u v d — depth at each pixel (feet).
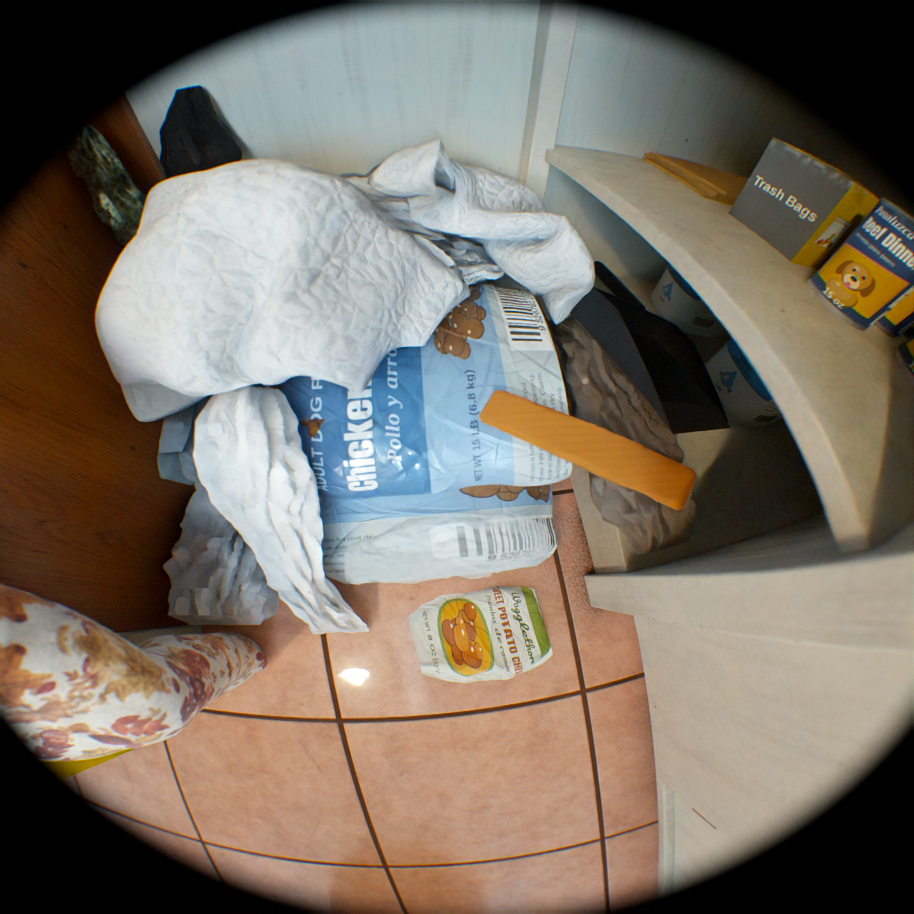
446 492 1.255
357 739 1.119
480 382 1.116
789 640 0.402
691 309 1.535
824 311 0.557
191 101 0.502
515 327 1.193
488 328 1.187
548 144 0.950
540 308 1.284
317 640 1.319
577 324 1.387
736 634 0.546
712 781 0.524
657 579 0.870
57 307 0.687
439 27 0.462
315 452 1.069
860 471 0.364
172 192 0.556
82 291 0.788
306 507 1.005
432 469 1.091
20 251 0.452
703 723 0.645
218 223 0.553
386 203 0.863
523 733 1.149
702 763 0.594
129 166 0.657
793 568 0.421
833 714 0.288
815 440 0.410
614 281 1.382
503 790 1.012
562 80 0.645
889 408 0.431
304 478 0.964
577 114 0.866
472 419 1.102
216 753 1.002
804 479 1.330
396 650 1.316
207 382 0.742
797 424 0.444
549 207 1.406
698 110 0.737
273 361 0.732
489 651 1.256
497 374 1.126
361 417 1.088
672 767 0.727
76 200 0.589
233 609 1.033
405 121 0.880
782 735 0.379
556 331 1.453
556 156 0.930
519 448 1.106
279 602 1.383
